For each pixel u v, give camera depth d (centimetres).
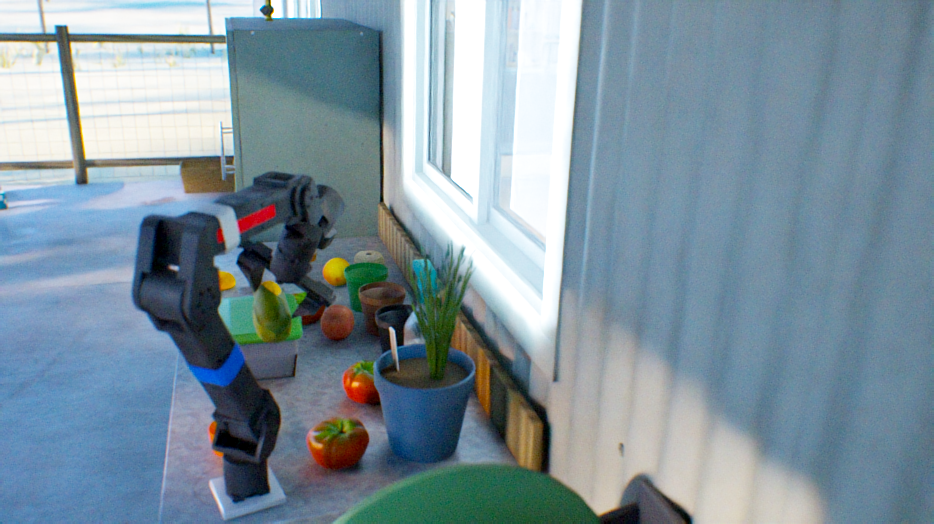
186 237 89.0
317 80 222.1
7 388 314.9
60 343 354.5
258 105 219.9
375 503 74.9
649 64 83.9
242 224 98.7
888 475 56.6
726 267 74.2
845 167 57.7
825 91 58.7
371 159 233.6
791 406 64.7
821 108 59.5
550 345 112.7
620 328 94.1
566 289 108.5
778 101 63.8
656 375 87.3
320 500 112.4
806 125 62.6
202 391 141.1
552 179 108.6
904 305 53.4
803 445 64.8
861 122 56.3
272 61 217.2
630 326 93.0
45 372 328.5
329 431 119.0
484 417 135.1
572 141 102.0
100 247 480.0
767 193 66.1
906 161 51.6
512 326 128.2
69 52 591.5
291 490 114.5
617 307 93.7
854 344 57.7
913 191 51.5
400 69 200.3
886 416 55.8
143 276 92.8
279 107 221.6
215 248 94.2
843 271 59.5
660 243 83.3
